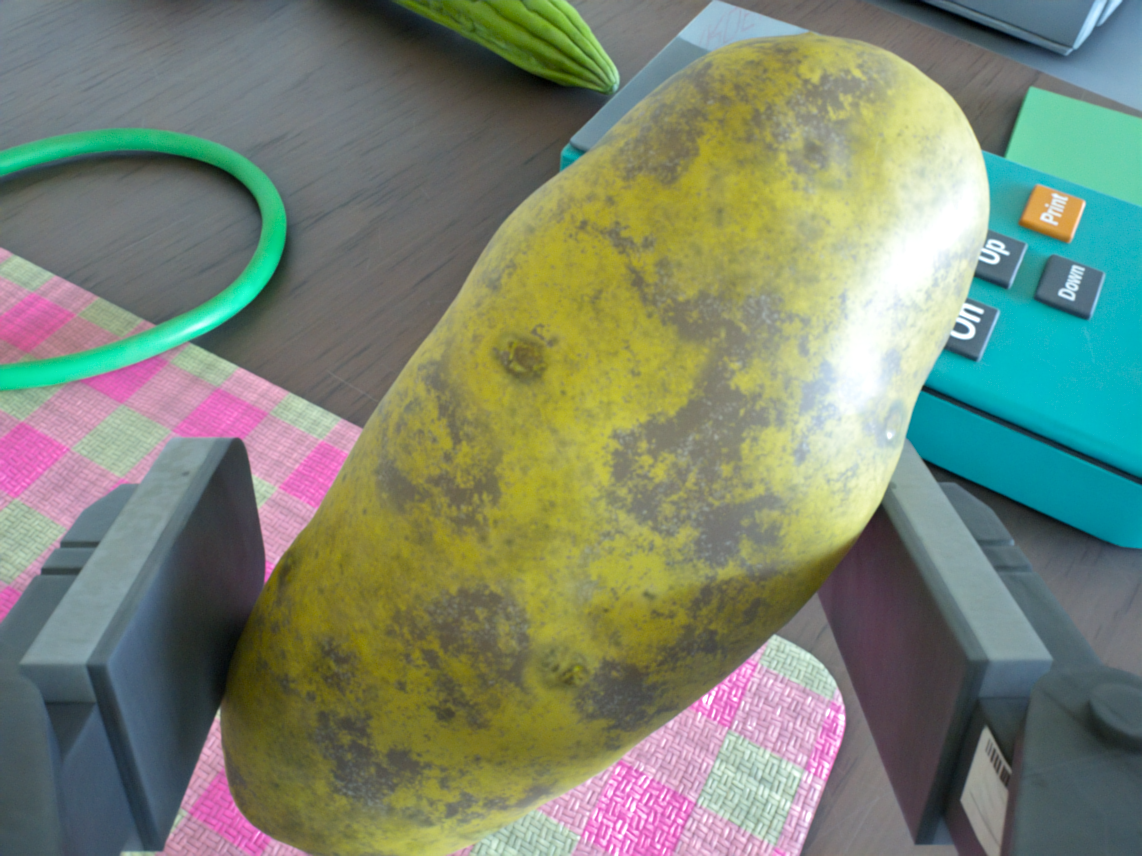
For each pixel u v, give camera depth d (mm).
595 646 82
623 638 83
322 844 96
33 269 304
